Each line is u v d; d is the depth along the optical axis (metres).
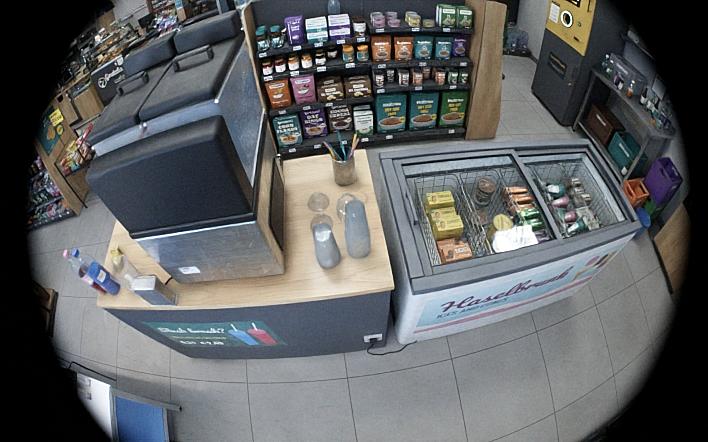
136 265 1.017
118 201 0.580
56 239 2.250
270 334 1.224
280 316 1.052
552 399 1.320
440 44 1.974
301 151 2.573
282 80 2.063
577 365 1.415
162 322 1.054
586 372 1.366
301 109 2.240
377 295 0.993
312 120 2.404
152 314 0.978
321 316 1.092
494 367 1.524
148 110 0.498
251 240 0.783
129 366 1.524
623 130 2.200
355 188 1.184
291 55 1.962
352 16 1.876
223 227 0.725
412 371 1.570
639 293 1.598
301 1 1.800
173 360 1.599
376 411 1.440
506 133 2.718
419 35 1.975
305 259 1.015
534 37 3.582
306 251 1.033
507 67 3.612
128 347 1.614
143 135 0.748
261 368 1.605
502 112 2.930
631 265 1.760
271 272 0.932
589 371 1.363
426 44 1.974
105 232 2.266
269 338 1.274
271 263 0.889
